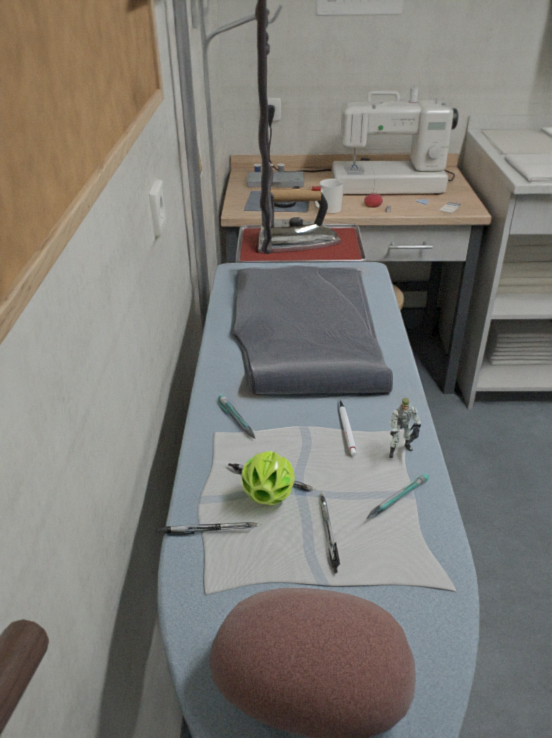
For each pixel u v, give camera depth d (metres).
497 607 1.798
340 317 1.300
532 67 2.378
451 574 0.811
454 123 2.218
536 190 1.988
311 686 0.610
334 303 1.348
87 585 0.762
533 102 2.448
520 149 2.251
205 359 1.214
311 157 2.559
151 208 1.131
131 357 0.985
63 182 0.636
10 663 0.294
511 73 2.390
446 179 2.270
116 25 0.839
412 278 2.876
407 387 1.134
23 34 0.540
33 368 0.602
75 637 0.718
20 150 0.533
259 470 0.868
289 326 1.275
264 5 0.850
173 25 1.371
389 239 2.224
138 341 1.032
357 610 0.669
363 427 1.047
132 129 0.893
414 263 2.834
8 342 0.548
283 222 1.637
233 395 1.121
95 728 0.792
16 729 0.561
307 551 0.842
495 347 2.558
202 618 0.764
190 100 1.358
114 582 0.882
